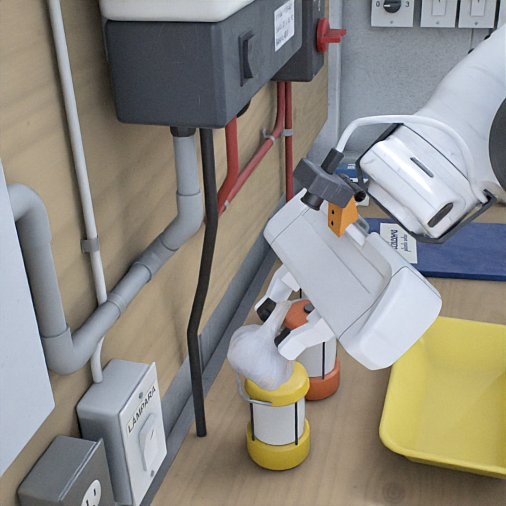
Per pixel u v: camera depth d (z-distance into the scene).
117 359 0.688
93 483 0.584
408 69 1.739
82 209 0.605
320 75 1.588
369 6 1.696
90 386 0.656
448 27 1.667
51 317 0.543
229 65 0.590
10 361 0.341
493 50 0.514
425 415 0.962
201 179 0.898
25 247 0.511
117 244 0.686
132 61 0.592
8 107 0.498
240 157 1.053
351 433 0.945
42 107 0.539
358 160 0.548
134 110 0.613
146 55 0.585
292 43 0.798
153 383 0.679
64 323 0.557
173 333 0.856
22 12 0.503
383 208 0.542
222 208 0.925
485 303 1.204
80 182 0.591
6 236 0.328
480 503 0.833
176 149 0.659
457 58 1.693
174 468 0.903
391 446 0.839
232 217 1.044
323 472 0.886
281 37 0.746
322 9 1.154
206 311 0.970
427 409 0.973
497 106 0.502
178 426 1.086
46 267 0.525
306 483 0.872
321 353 0.971
